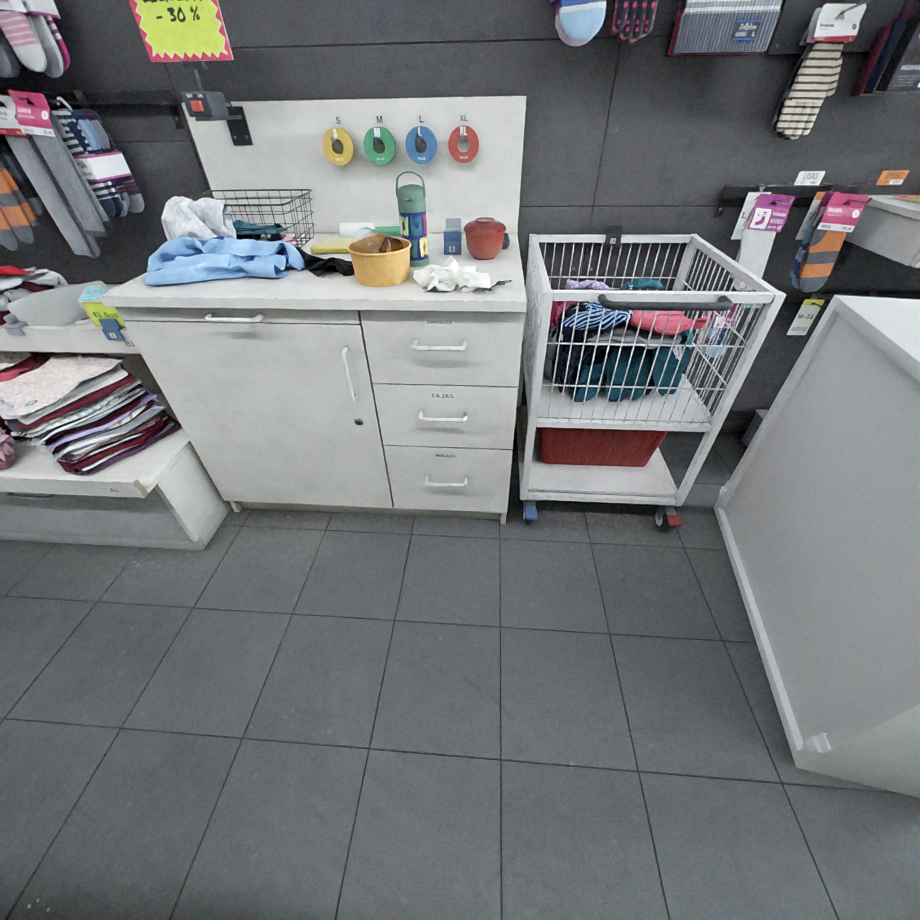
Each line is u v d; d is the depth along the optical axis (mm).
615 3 930
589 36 914
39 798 876
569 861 791
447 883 771
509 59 1076
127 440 1224
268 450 1246
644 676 1042
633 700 1001
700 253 1338
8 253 1502
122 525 1297
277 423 1175
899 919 729
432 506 1356
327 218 1335
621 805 853
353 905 752
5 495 1241
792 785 873
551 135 1171
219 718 985
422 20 1041
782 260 1334
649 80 1083
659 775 889
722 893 756
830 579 894
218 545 1372
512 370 1012
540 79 1097
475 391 1058
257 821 842
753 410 1701
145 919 743
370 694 1020
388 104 1139
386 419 1137
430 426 1142
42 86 1182
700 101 1102
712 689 1016
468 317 933
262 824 839
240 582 1264
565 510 1465
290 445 1226
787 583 1035
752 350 969
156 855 806
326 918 741
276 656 1093
